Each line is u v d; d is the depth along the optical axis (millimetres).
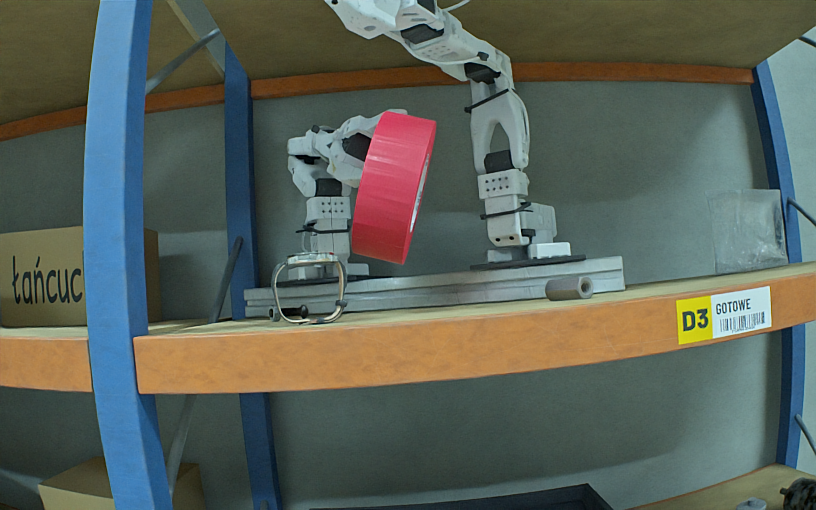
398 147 491
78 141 936
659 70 927
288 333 405
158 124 942
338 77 910
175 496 700
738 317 413
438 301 690
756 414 914
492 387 911
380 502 887
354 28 471
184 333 429
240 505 880
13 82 725
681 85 974
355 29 473
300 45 794
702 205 952
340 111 952
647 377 918
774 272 576
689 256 941
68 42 653
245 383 400
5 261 702
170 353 401
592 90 967
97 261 404
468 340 408
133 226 426
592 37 822
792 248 884
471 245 934
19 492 860
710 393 917
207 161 938
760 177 961
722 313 413
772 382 921
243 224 865
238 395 900
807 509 568
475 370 406
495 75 657
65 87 800
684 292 432
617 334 410
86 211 408
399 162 486
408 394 907
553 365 407
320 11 697
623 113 964
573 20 762
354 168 602
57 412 884
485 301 672
